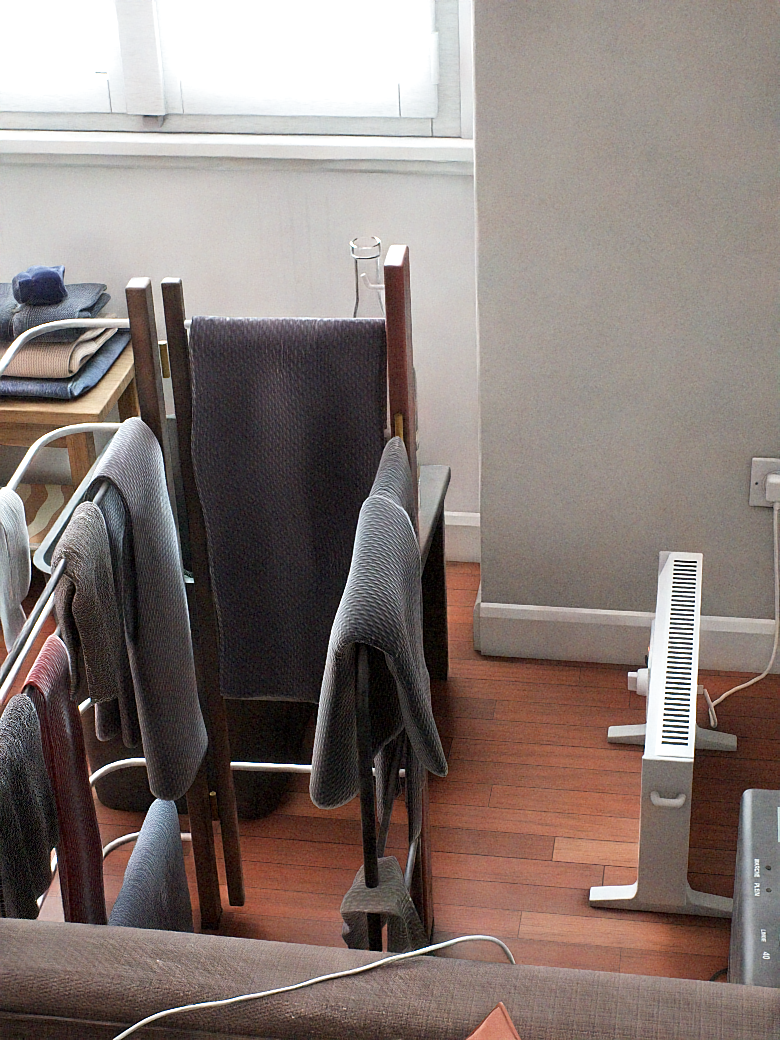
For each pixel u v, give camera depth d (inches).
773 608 115.76
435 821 105.92
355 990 61.68
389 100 114.92
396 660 69.34
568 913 98.71
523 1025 60.08
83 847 83.97
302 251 121.74
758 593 115.40
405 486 77.63
